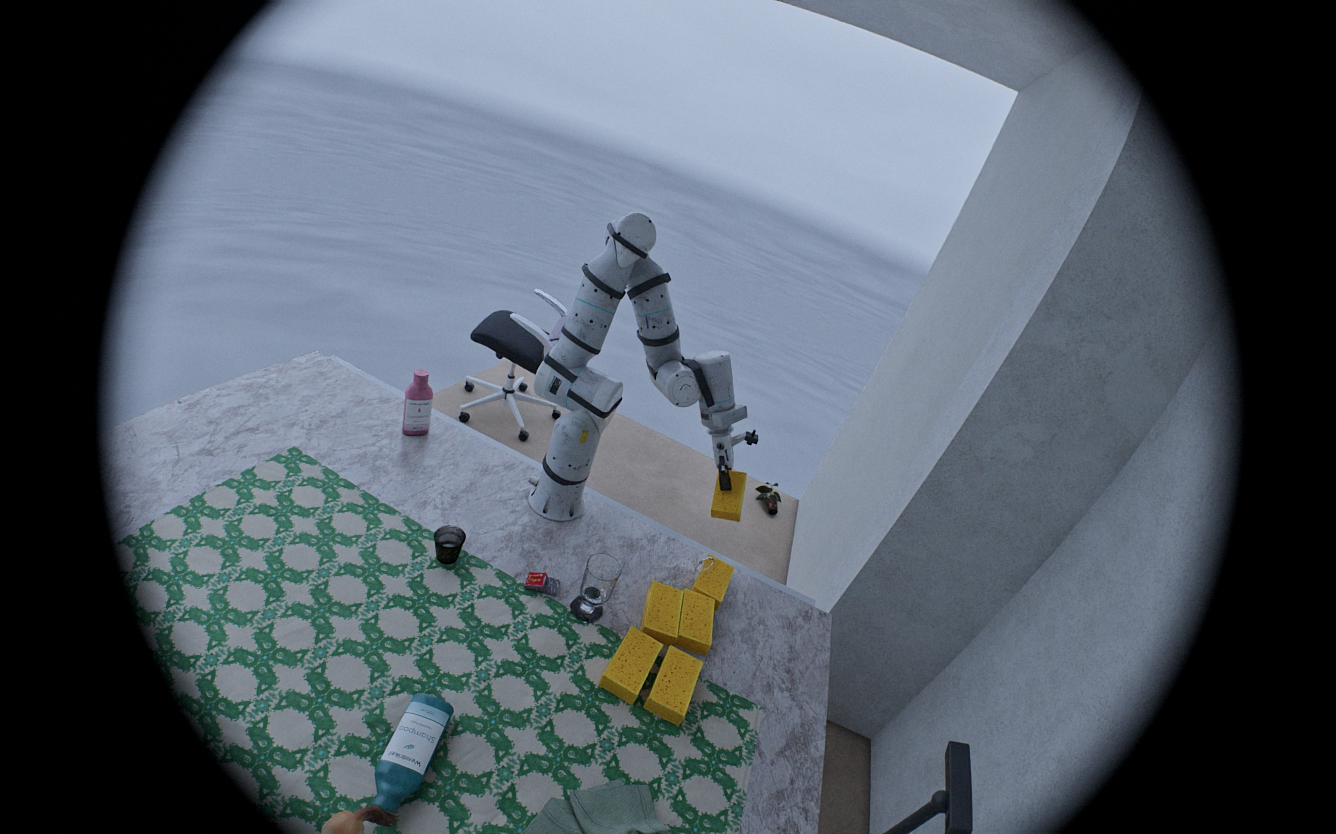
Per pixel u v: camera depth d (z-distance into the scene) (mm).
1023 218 1612
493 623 1019
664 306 1271
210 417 1193
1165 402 1231
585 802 768
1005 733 1296
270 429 1245
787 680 1137
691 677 1020
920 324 2427
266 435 1222
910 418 1951
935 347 2030
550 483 1307
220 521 963
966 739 1446
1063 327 1265
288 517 1045
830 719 2035
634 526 1424
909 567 1667
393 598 983
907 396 2120
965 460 1480
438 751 771
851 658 1882
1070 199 1292
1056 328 1272
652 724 944
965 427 1446
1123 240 1139
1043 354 1306
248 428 1217
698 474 3358
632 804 788
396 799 660
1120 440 1310
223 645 762
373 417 1441
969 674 1608
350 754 712
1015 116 2169
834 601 1833
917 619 1730
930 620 1715
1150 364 1215
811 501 3074
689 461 3461
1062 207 1329
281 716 713
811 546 2560
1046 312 1267
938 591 1665
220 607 816
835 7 2249
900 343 2668
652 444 3490
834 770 1840
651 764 874
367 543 1071
